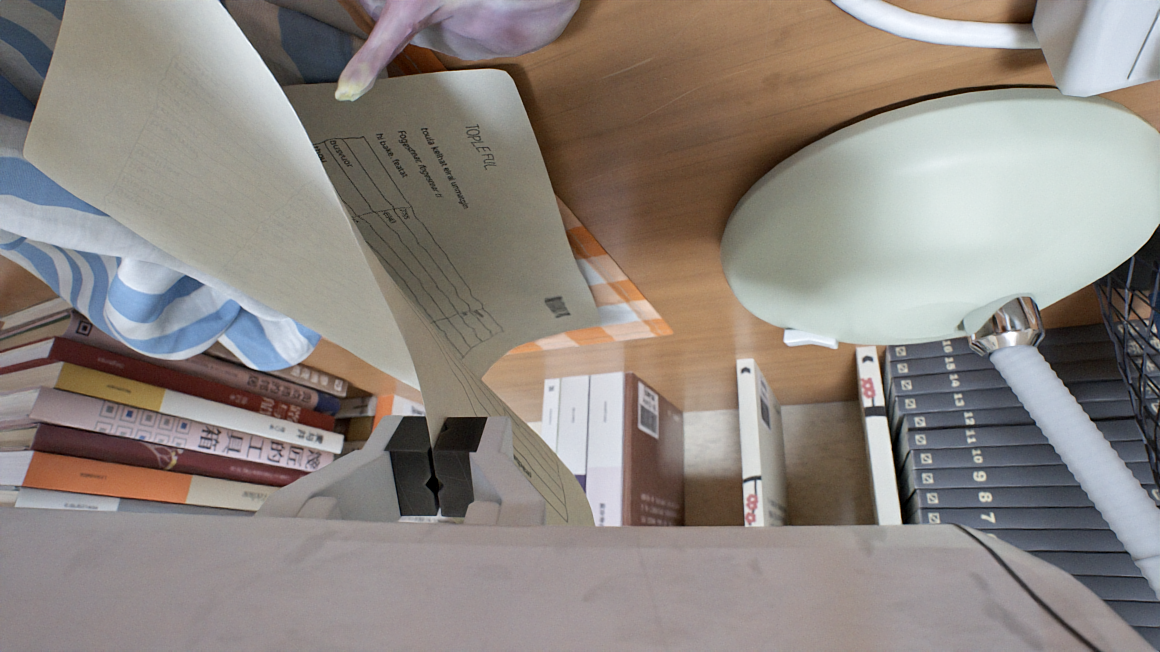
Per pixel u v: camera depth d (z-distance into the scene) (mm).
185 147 141
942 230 164
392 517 121
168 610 68
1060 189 151
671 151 194
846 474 477
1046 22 122
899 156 157
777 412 481
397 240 234
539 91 171
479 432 124
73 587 72
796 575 73
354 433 547
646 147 193
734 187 211
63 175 151
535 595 71
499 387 495
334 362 450
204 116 128
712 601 69
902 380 341
